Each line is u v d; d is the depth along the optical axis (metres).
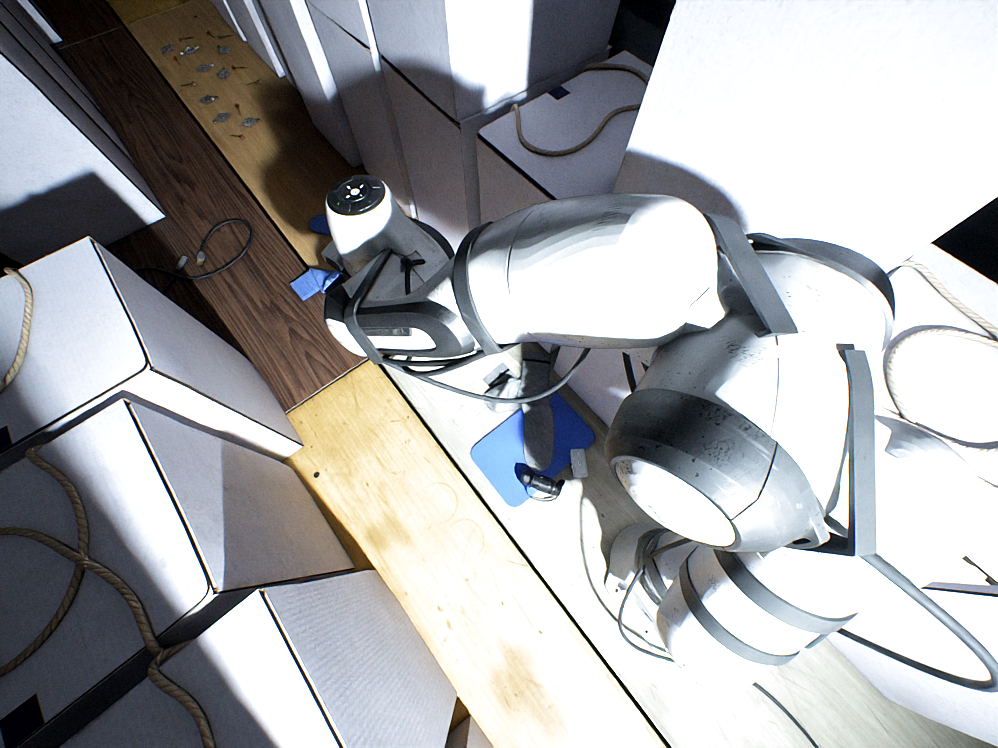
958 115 0.223
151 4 1.587
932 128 0.233
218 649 0.353
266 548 0.509
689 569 0.419
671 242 0.211
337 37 0.802
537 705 0.668
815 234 0.316
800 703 0.665
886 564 0.202
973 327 0.477
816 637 0.365
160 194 1.160
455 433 0.860
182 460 0.474
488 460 0.832
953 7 0.204
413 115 0.752
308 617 0.418
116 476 0.416
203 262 1.057
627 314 0.224
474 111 0.643
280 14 0.916
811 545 0.209
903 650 0.554
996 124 0.214
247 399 0.706
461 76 0.582
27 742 0.335
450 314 0.320
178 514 0.401
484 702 0.671
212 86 1.366
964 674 0.490
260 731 0.330
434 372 0.377
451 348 0.341
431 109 0.683
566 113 0.645
